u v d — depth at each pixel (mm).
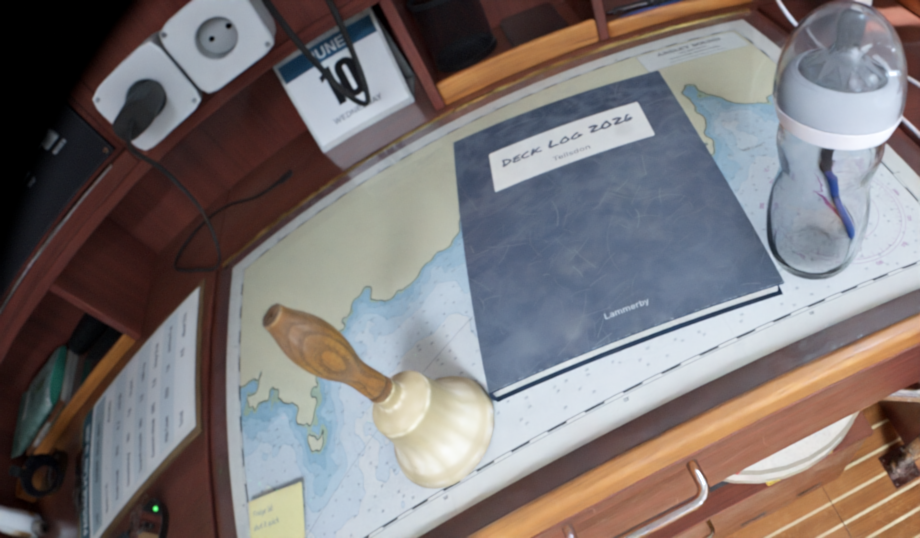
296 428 309
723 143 376
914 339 314
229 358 326
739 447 349
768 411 304
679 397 316
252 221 368
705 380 319
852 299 336
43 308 255
